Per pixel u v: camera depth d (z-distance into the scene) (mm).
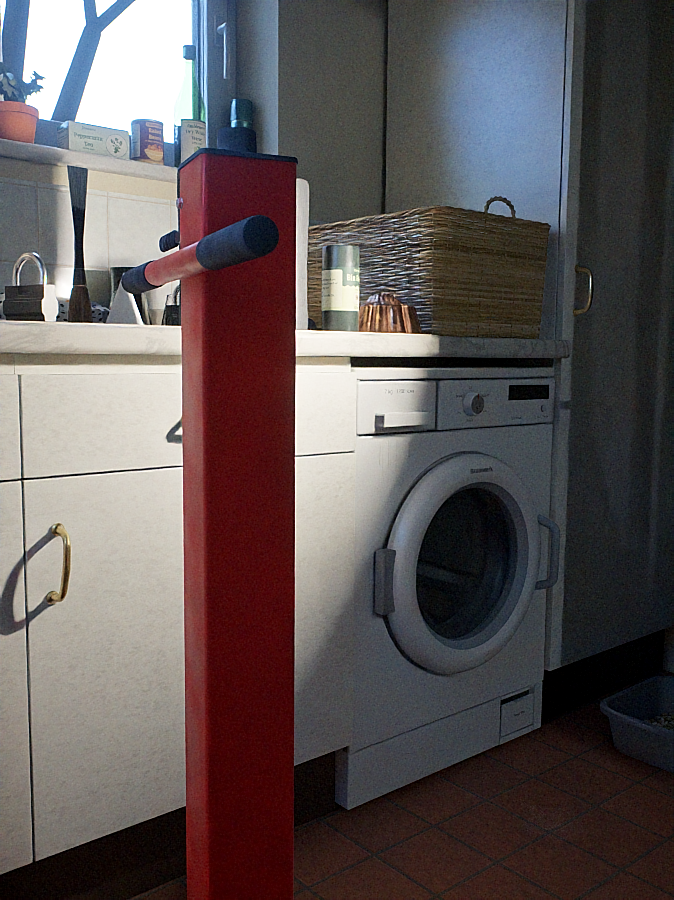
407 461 1656
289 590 613
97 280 1827
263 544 602
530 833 1595
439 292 1689
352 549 1567
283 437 600
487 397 1783
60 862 1308
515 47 1960
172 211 1925
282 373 595
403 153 2249
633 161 2031
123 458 1261
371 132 2285
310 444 1483
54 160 1730
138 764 1322
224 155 563
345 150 2234
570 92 1860
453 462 1697
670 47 2089
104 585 1260
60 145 1852
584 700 2190
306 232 1462
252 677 609
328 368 1518
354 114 2243
